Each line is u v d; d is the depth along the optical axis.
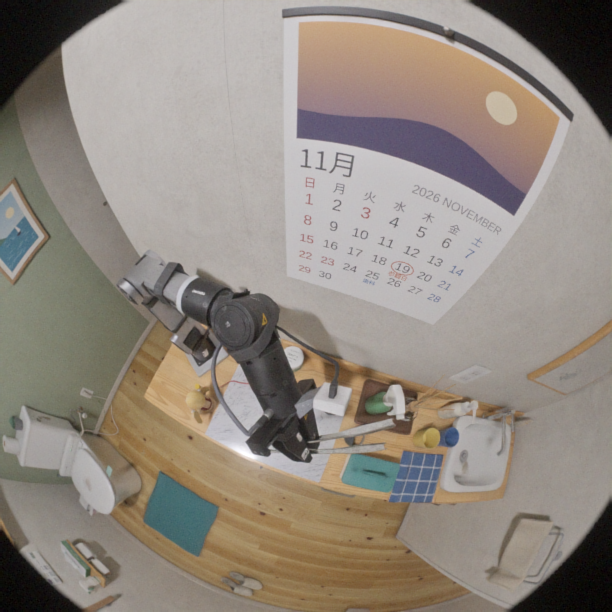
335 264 0.327
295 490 1.040
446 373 0.478
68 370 0.818
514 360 0.310
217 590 0.478
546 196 0.084
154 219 0.384
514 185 0.105
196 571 0.583
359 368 0.621
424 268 0.260
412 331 0.395
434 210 0.187
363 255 0.290
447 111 0.090
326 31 0.054
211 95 0.140
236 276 0.470
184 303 0.240
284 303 0.492
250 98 0.143
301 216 0.272
